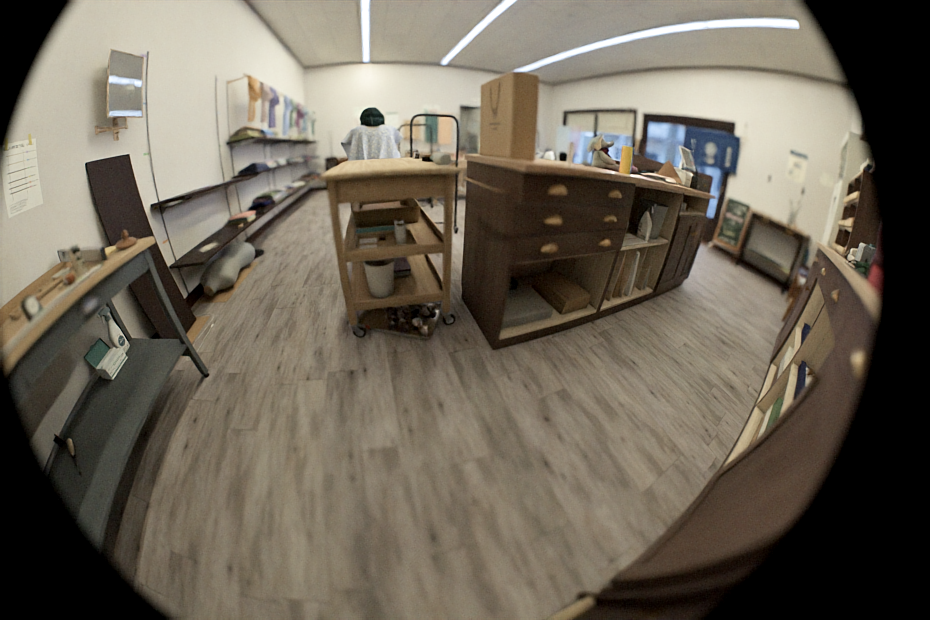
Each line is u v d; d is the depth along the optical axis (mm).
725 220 2200
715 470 380
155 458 410
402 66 4970
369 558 382
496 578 327
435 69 5172
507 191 919
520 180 844
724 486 220
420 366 1124
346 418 845
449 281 1265
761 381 598
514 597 262
